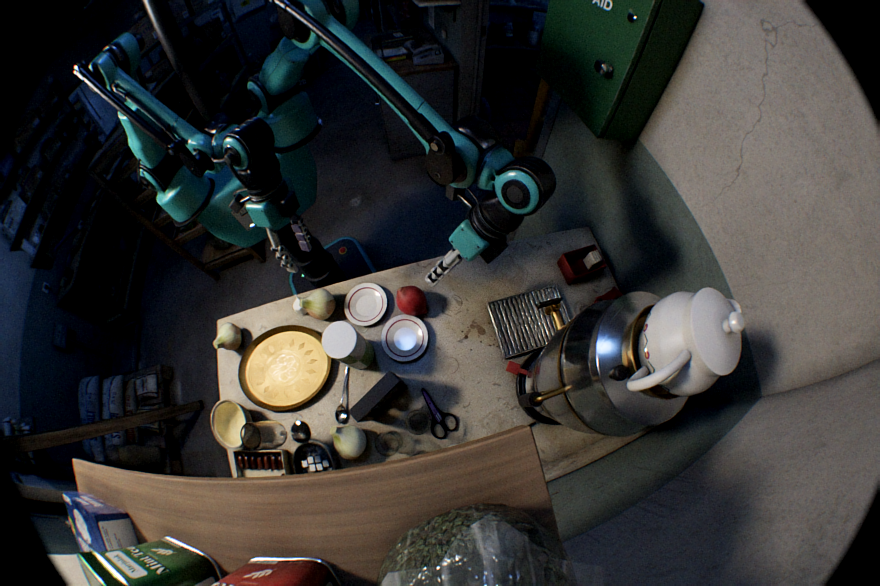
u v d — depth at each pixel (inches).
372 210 76.06
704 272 17.37
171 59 9.97
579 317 15.34
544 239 31.82
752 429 9.51
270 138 12.82
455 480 5.83
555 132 32.82
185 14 21.79
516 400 25.89
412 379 26.55
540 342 27.65
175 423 53.83
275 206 15.75
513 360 27.18
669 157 17.40
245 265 70.65
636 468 15.02
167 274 70.29
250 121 11.60
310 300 25.91
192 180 19.50
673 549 5.80
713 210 14.83
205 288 68.29
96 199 41.67
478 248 16.22
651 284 24.49
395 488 5.75
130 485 4.70
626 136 19.77
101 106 42.48
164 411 41.58
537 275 30.24
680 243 19.38
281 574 3.87
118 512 3.64
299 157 26.54
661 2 7.16
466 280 29.97
